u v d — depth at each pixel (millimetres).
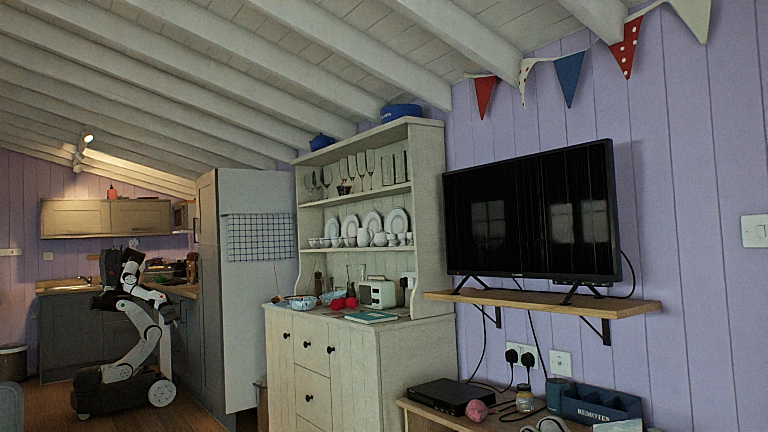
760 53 1248
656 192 1459
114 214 5281
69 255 5287
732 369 1309
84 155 4121
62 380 4743
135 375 4137
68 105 3388
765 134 1244
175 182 4901
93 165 4847
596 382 1627
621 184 1546
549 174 1590
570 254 1532
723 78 1314
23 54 2601
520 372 1886
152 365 5198
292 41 2079
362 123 2787
